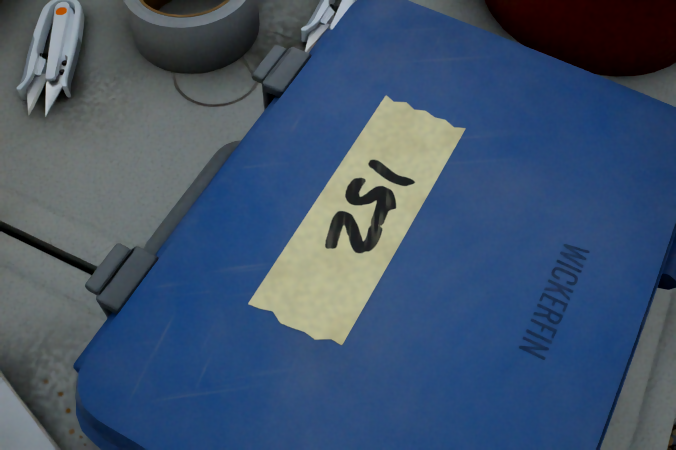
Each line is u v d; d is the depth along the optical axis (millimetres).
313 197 354
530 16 554
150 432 297
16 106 542
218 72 562
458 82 393
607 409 307
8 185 507
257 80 423
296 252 338
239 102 547
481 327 322
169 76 559
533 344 318
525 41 578
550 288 332
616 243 345
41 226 491
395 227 346
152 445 295
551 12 538
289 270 333
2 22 586
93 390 305
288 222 347
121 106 543
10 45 573
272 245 340
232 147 456
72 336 452
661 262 343
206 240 341
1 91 549
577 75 397
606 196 358
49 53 552
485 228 347
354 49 403
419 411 303
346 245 341
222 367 310
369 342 317
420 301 328
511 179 362
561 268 337
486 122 379
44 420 425
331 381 308
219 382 307
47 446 405
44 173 512
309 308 324
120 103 545
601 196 358
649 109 386
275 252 339
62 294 467
